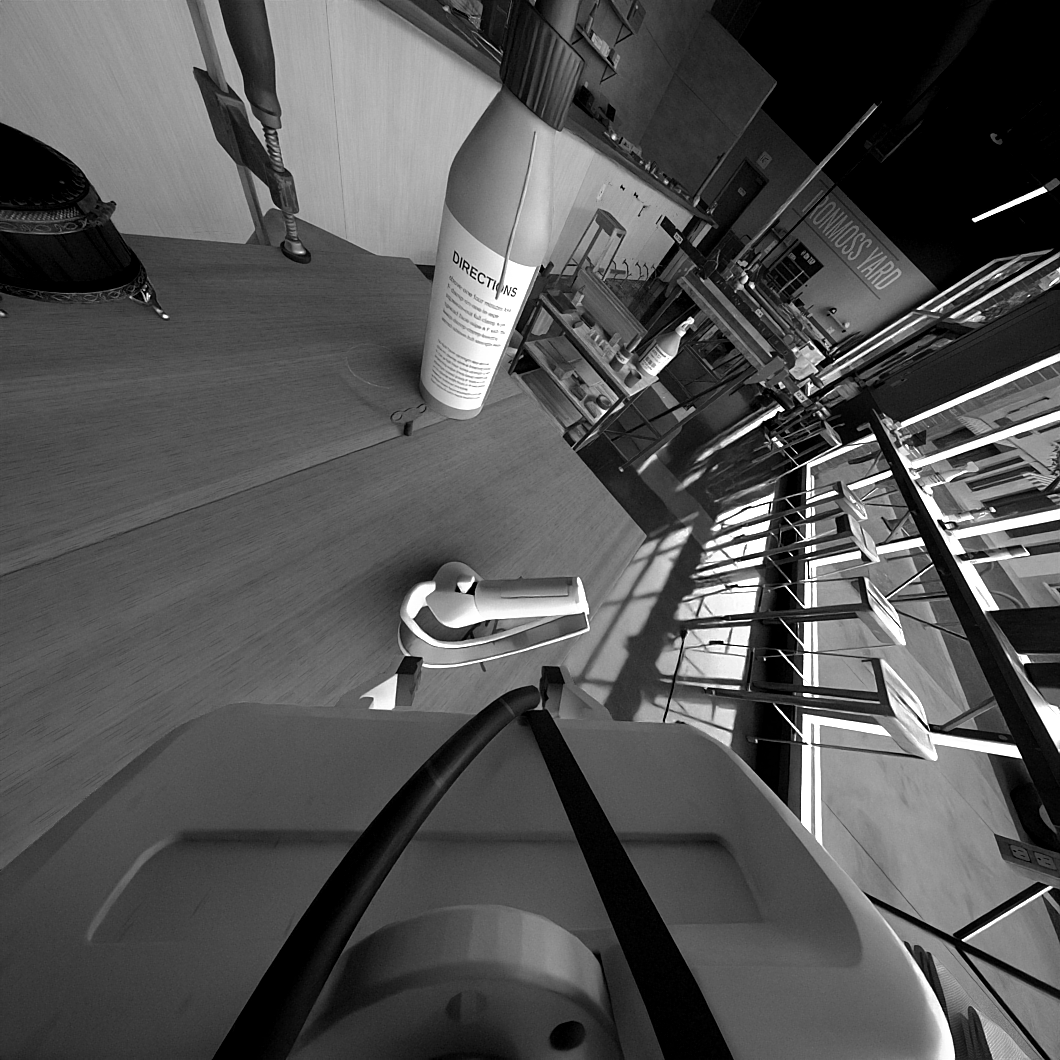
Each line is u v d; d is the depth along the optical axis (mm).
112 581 171
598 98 4313
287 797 70
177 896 54
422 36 1392
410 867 62
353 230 1818
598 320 1592
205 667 174
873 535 5019
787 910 61
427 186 1895
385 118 1526
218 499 211
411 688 136
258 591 200
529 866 65
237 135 292
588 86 4088
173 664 168
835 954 52
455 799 75
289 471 241
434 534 276
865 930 55
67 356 207
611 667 1506
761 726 1816
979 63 4385
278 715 92
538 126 166
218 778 72
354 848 51
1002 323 3755
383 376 329
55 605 158
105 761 145
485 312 236
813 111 6623
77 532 174
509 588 226
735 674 1913
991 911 901
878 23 4677
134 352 227
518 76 152
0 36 865
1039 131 4683
